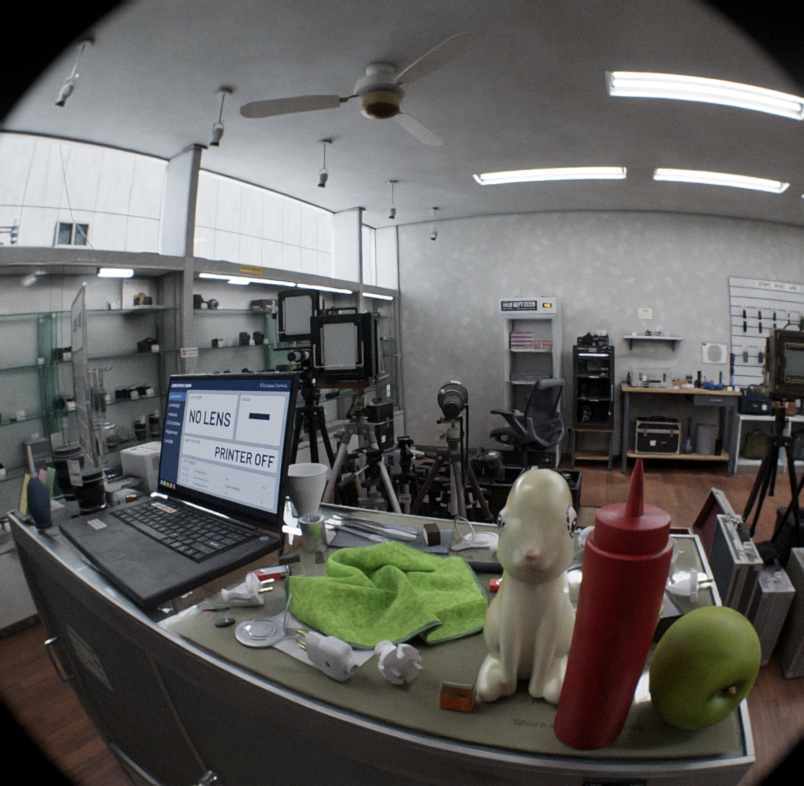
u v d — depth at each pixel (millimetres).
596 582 232
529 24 1323
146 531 603
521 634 321
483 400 4971
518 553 306
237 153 2590
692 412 4090
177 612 1079
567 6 1144
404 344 5235
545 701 305
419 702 318
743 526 1328
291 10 1182
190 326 2534
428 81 1899
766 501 2837
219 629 410
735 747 192
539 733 269
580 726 240
